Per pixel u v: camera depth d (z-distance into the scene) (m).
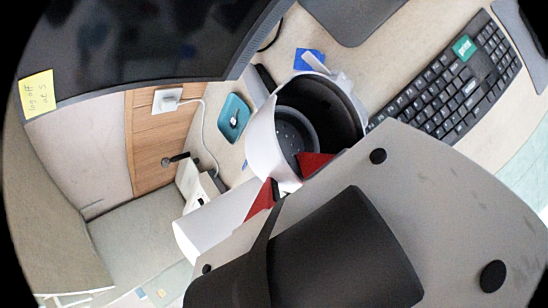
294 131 0.211
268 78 0.345
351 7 0.207
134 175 0.527
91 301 0.225
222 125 0.469
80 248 0.222
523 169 0.313
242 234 0.073
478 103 0.139
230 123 0.447
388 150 0.051
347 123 0.166
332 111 0.171
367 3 0.190
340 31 0.236
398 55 0.209
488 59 0.100
